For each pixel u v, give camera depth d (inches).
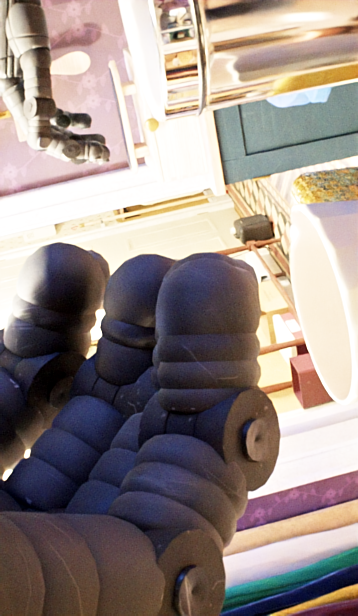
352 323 22.21
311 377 181.67
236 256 241.81
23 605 2.63
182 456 3.48
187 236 269.20
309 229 26.41
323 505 129.35
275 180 219.86
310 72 24.37
